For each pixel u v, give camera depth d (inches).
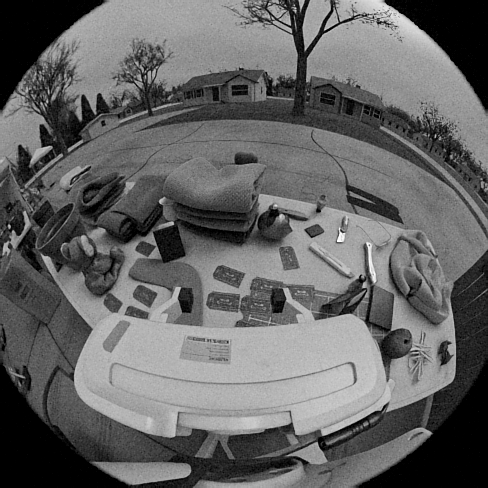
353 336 3.23
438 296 9.92
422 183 111.07
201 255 19.87
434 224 64.74
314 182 86.24
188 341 3.21
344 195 78.67
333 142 152.42
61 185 23.84
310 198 75.71
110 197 25.88
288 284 16.95
